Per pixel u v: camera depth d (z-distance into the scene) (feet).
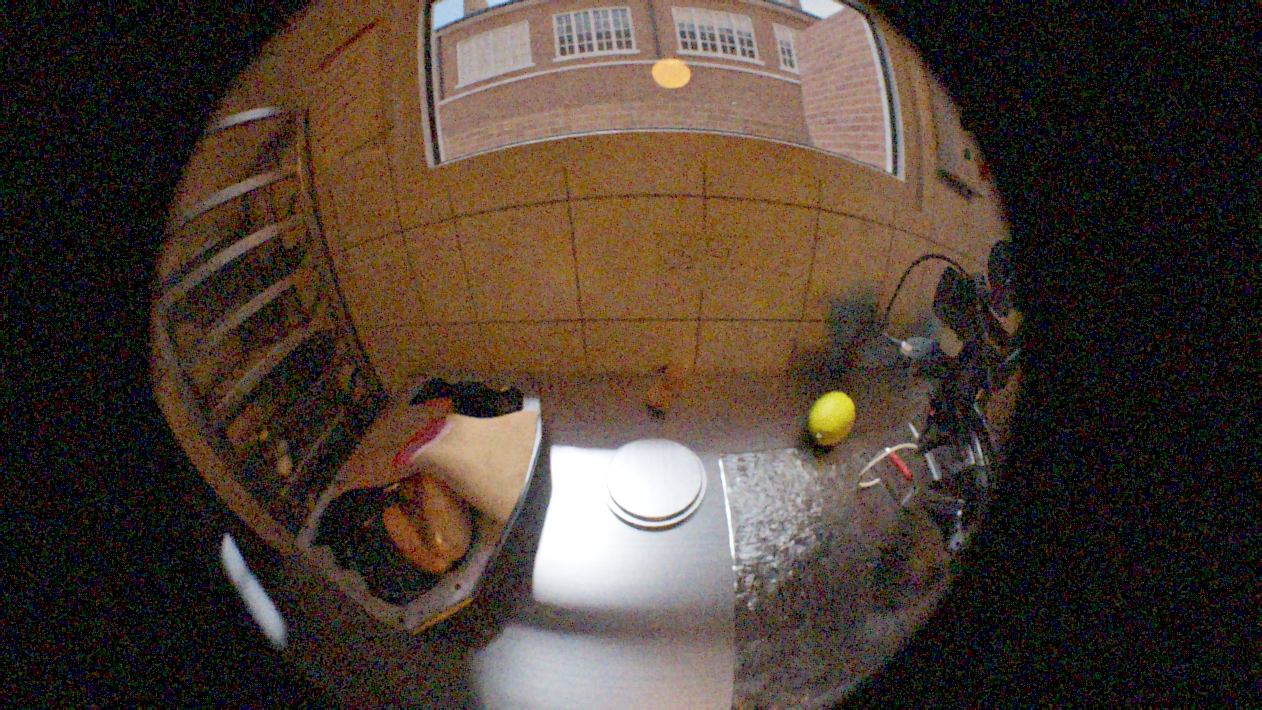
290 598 0.468
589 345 1.790
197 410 0.509
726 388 1.579
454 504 0.776
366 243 1.621
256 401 1.876
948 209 0.752
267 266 1.871
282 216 1.547
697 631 0.601
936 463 0.694
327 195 1.441
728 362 1.709
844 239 1.177
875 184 0.995
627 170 1.253
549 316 1.727
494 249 1.554
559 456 1.324
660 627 0.641
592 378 1.789
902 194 0.942
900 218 0.980
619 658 0.561
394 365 2.179
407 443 0.997
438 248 1.589
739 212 1.259
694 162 1.178
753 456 1.170
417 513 0.722
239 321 0.923
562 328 1.756
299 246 1.694
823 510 0.841
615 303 1.625
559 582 0.822
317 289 1.904
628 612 0.705
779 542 0.799
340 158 1.291
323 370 2.304
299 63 0.747
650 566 0.845
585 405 1.599
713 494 1.055
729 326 1.587
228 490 1.142
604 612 0.714
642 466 1.167
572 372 1.857
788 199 1.163
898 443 0.935
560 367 1.908
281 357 1.291
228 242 1.345
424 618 0.521
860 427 1.121
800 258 1.303
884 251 1.123
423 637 0.575
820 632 0.422
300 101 0.979
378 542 0.891
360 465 0.866
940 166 0.615
